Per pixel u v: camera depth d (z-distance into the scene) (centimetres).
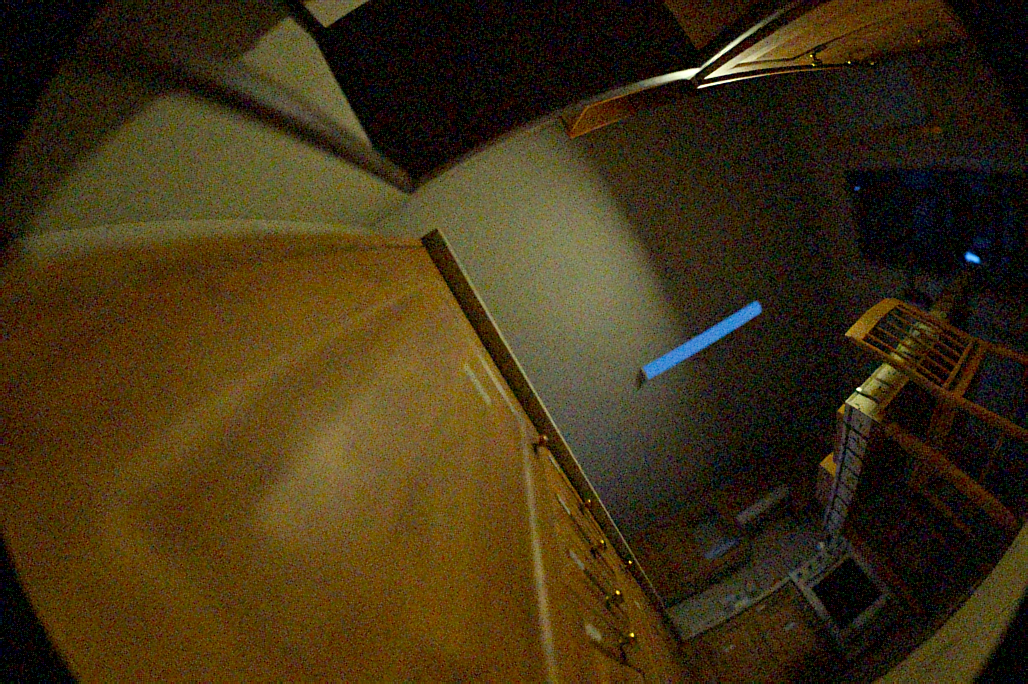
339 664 8.4
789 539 209.7
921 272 120.5
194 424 8.2
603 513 91.1
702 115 179.4
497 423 49.7
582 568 49.0
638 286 225.5
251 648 5.4
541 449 70.2
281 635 7.2
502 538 29.7
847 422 73.0
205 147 38.5
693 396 262.4
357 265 29.1
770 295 234.2
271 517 9.9
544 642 24.6
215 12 13.1
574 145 187.9
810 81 122.2
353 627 10.2
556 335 234.4
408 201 192.2
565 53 35.3
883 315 68.1
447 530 22.1
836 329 252.6
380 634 11.1
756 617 140.2
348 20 28.9
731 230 213.1
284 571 9.1
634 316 233.3
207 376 9.6
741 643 130.6
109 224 26.8
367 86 34.8
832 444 253.0
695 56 34.1
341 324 22.3
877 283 173.7
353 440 18.0
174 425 7.2
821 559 138.3
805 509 202.5
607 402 257.1
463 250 208.9
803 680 82.4
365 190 131.8
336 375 19.9
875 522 128.0
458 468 29.6
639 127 183.9
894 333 170.2
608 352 241.9
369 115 36.8
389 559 15.1
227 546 7.4
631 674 38.9
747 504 247.3
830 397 285.1
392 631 11.8
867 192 100.4
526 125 40.8
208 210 58.2
